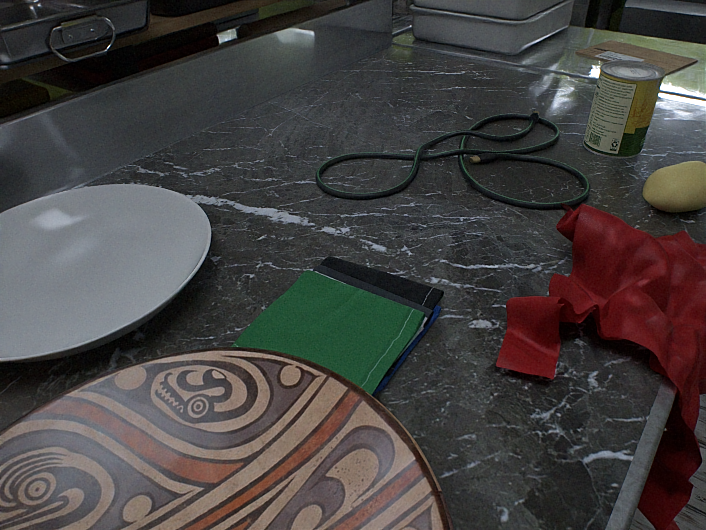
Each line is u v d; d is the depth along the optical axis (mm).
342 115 820
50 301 476
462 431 367
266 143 749
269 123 805
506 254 526
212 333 451
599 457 347
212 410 344
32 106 908
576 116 790
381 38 1085
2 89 926
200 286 502
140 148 731
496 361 416
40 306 471
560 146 712
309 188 643
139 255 529
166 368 355
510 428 367
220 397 348
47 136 625
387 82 933
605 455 348
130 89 689
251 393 348
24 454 311
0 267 520
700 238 536
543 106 825
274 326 432
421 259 524
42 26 621
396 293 467
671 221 562
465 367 413
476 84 911
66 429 326
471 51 1057
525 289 483
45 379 416
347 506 292
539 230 557
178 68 735
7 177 604
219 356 360
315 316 439
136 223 572
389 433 308
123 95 684
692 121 766
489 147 716
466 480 338
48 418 326
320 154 715
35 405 396
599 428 365
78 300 475
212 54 772
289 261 528
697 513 1160
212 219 595
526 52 1043
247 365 356
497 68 976
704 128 746
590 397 386
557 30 1130
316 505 298
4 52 604
